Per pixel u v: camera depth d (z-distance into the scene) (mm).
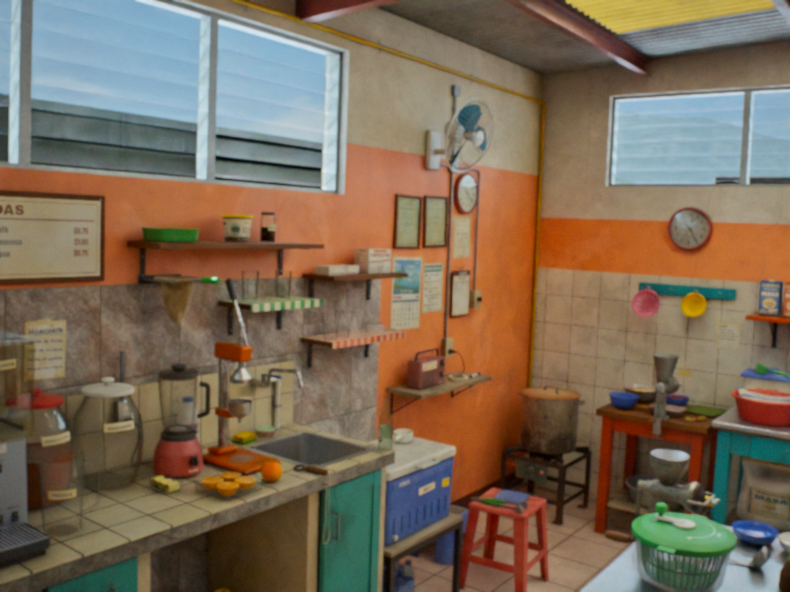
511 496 3968
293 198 3498
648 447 5027
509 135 5042
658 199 4919
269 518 2996
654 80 4897
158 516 2380
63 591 2050
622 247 5080
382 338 3773
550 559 4284
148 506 2460
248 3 3150
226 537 3160
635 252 5027
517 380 5404
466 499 4967
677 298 4873
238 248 2991
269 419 3462
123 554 2183
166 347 3002
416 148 4225
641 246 5001
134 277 2861
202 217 3094
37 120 4326
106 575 2157
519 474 4951
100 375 2776
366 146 3882
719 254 4704
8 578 1911
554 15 3844
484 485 5145
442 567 4141
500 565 3786
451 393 4711
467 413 4888
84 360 2720
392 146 4053
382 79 3942
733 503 4708
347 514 3017
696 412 4562
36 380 2579
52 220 2559
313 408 3718
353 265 3712
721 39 4411
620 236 5085
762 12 3913
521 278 5330
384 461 3164
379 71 3917
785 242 4470
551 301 5409
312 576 2911
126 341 2854
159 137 4998
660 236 4922
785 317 4337
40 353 2577
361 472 3047
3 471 2098
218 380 2972
